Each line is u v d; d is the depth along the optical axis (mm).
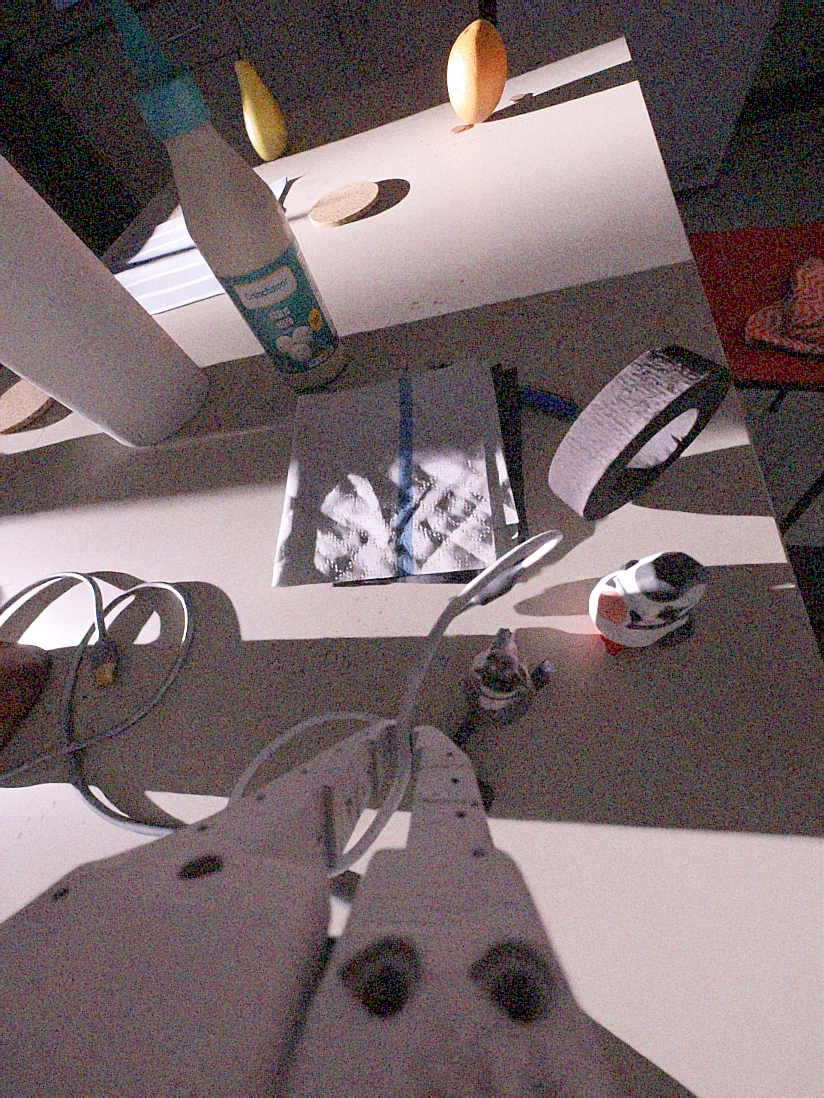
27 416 381
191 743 191
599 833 139
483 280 315
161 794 183
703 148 1346
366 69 1276
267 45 1255
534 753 155
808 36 1418
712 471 192
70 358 246
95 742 199
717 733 144
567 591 181
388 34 1203
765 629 155
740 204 1403
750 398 1026
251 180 197
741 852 128
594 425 135
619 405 129
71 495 314
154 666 218
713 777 138
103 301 247
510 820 146
